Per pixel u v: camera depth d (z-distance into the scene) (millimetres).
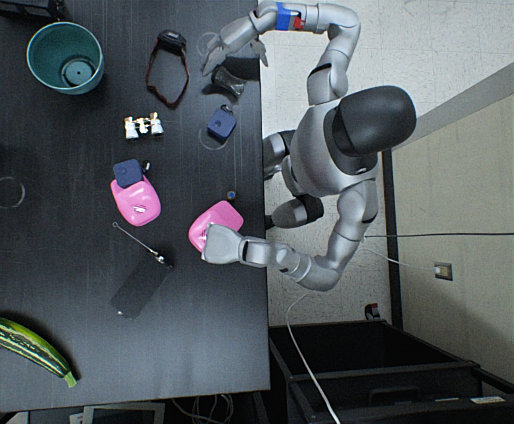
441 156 1500
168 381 914
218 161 981
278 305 1861
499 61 2158
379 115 598
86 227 923
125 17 985
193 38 1004
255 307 959
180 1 1008
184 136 976
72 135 939
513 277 1152
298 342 1683
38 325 888
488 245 1254
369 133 606
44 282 899
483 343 1286
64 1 968
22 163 917
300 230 1911
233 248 781
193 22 1008
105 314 910
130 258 930
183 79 989
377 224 1969
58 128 936
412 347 1492
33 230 906
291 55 1994
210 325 940
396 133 612
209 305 944
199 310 940
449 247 1460
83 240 919
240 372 939
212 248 799
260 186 990
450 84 2103
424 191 1624
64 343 892
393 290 1912
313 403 1063
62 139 935
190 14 1009
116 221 933
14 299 886
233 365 938
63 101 944
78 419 1223
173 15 1002
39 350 842
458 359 1203
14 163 915
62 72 946
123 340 910
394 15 2097
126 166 914
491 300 1245
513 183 1145
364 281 1930
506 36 2180
